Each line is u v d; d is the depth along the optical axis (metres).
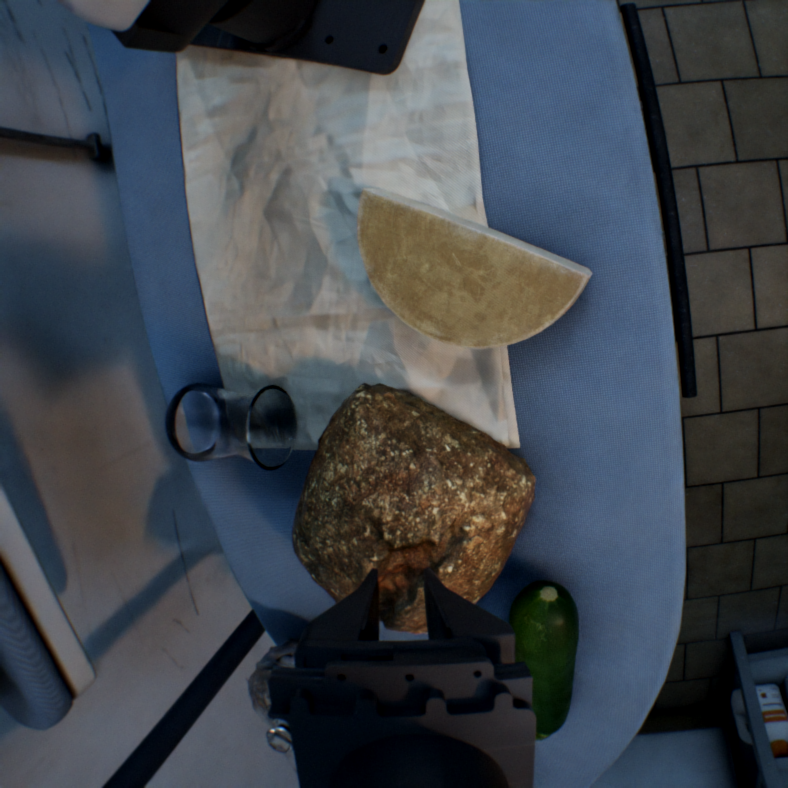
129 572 0.581
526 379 0.319
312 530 0.290
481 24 0.259
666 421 0.310
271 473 0.382
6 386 0.446
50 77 0.508
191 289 0.348
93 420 0.569
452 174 0.288
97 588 0.521
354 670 0.127
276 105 0.293
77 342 0.553
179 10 0.168
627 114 0.263
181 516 0.712
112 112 0.318
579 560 0.351
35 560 0.304
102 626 0.513
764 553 1.308
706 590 1.377
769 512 1.269
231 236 0.327
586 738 0.414
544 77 0.263
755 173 1.038
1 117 0.454
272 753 0.755
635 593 0.351
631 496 0.329
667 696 1.537
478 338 0.285
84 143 0.543
